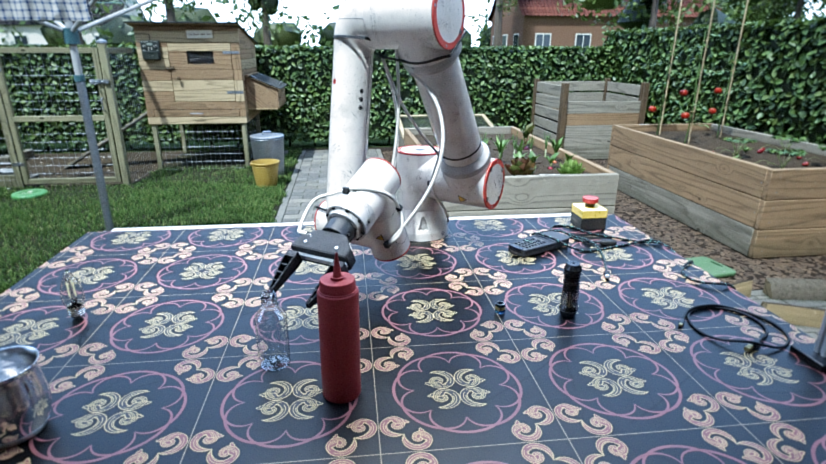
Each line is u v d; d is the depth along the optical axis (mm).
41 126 6225
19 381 598
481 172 1129
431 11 831
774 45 4315
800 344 807
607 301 968
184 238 1283
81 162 5849
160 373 751
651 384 729
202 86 5228
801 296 2673
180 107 5269
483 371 758
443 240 1273
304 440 624
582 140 5959
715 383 732
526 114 6899
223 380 736
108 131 4686
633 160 4456
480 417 663
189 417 662
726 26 4832
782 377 745
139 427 644
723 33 4884
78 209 4081
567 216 1458
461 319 903
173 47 5078
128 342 830
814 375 750
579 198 2917
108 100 4600
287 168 5565
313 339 840
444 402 691
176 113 5281
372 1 885
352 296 643
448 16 872
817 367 762
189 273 1084
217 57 5156
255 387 721
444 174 1157
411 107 6667
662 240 3497
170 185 4868
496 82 6684
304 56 6325
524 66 6687
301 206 4231
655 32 5976
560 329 871
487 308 941
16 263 3104
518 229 1352
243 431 638
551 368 765
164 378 740
